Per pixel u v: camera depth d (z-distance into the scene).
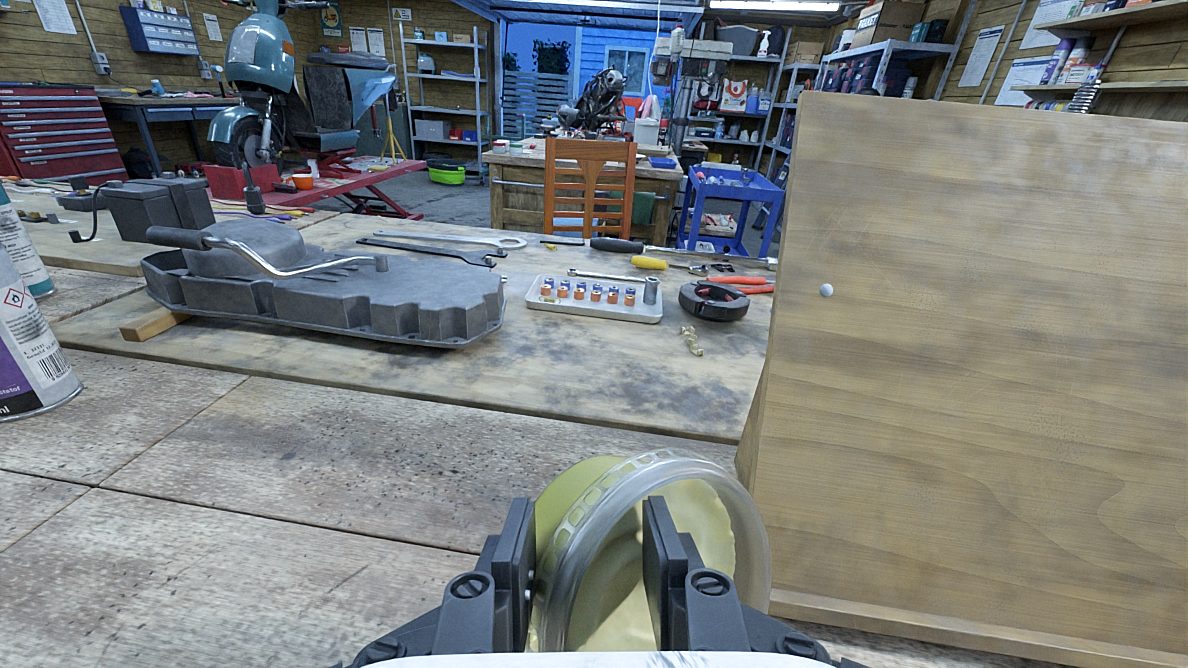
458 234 0.932
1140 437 0.260
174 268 0.583
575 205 2.401
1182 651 0.257
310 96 3.159
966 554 0.267
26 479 0.325
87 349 0.487
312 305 0.499
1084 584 0.262
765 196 1.724
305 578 0.277
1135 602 0.259
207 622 0.251
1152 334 0.260
